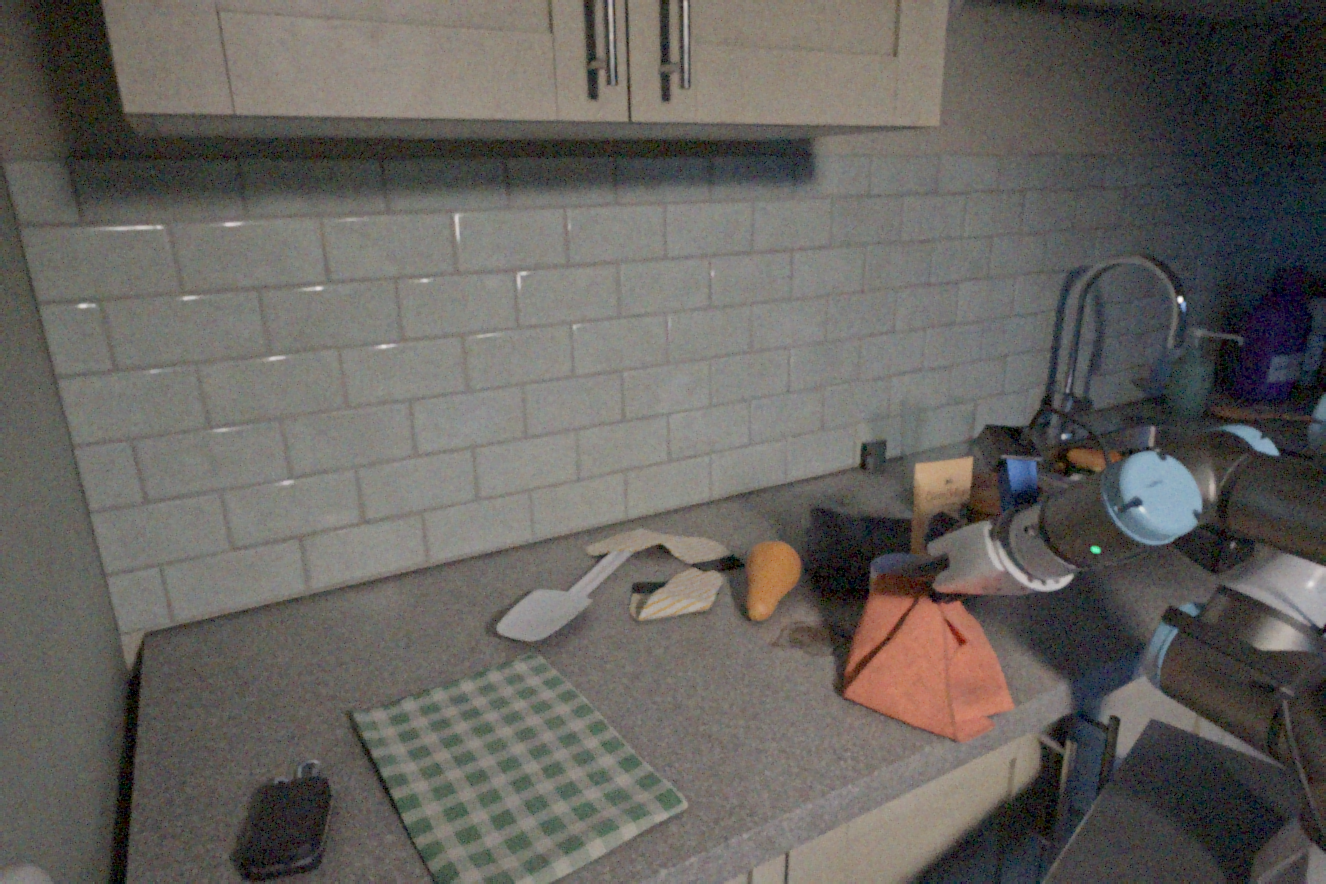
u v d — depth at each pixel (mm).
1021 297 1578
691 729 785
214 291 916
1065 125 1528
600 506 1234
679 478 1292
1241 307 1979
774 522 1251
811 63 841
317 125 722
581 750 750
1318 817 607
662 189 1150
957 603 917
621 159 1109
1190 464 597
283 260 940
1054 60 1471
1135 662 902
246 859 619
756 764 737
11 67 790
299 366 977
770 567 996
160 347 903
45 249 831
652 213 1152
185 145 874
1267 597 672
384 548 1086
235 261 916
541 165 1057
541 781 713
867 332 1407
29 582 618
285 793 676
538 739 766
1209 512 596
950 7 1194
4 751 492
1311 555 542
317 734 788
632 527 1243
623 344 1183
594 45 727
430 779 718
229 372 942
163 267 885
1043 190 1534
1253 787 788
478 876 611
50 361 862
